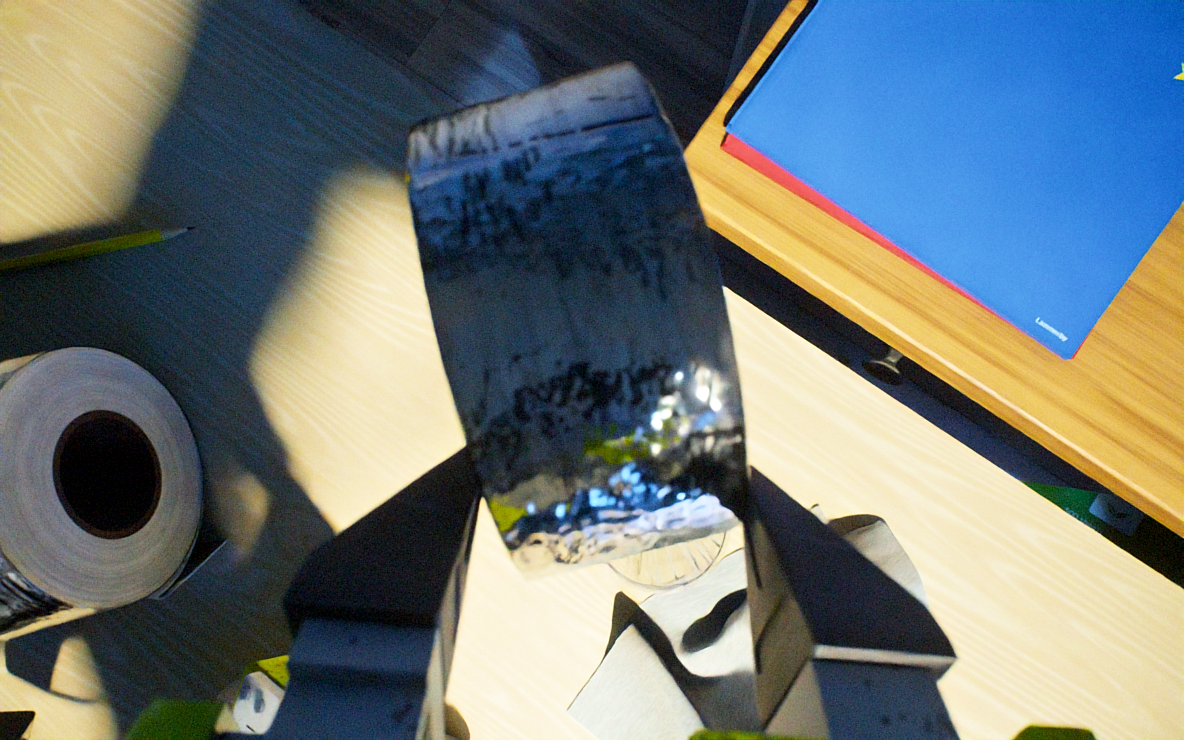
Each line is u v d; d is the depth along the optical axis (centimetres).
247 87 38.8
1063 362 37.1
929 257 37.0
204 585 36.8
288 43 38.8
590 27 119.3
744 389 35.9
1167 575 103.9
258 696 26.7
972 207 37.0
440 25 121.0
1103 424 36.7
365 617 10.6
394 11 121.7
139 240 37.8
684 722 31.4
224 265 38.1
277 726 9.6
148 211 38.6
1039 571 34.4
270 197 38.2
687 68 117.7
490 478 12.5
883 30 38.0
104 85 39.3
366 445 36.9
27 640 37.2
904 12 38.0
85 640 37.0
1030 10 37.6
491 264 12.0
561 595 35.7
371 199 37.9
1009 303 36.6
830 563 12.9
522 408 12.1
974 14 37.8
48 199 39.0
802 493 35.3
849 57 38.0
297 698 10.0
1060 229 36.7
